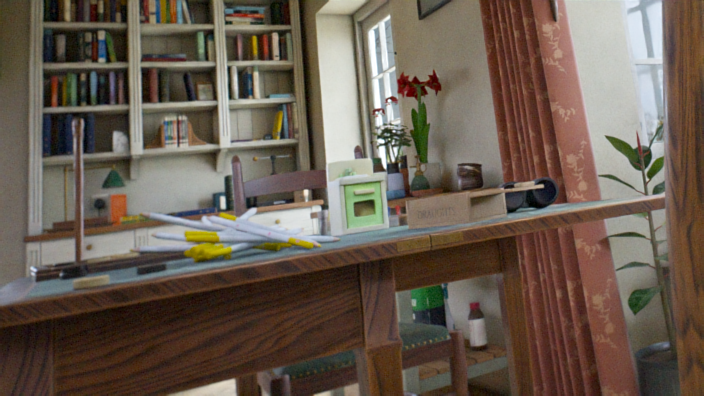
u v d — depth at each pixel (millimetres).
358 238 955
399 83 3042
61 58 4081
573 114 2183
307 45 4882
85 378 633
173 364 671
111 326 652
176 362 673
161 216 890
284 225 4317
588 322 2112
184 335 682
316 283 760
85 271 930
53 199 4064
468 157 2919
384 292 791
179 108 4405
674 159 475
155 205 4335
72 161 4057
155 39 4550
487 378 2750
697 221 469
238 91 4751
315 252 744
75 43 4301
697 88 472
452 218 989
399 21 3525
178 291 657
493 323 2750
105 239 3803
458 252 1230
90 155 4025
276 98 4671
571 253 2142
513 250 1265
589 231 2106
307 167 4657
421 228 1009
